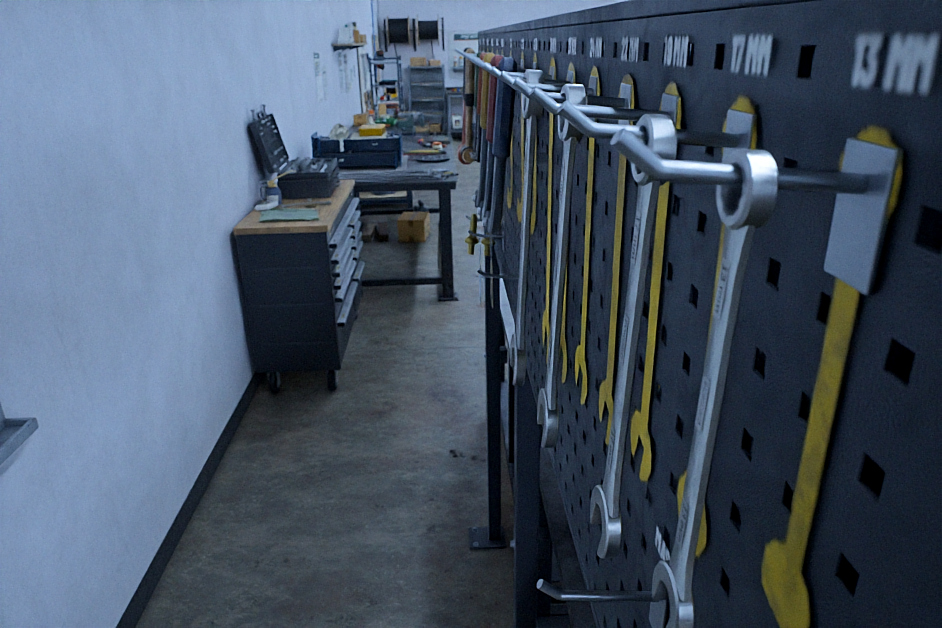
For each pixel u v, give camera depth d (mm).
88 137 2096
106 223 2191
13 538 1667
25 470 1725
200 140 3078
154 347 2518
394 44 12323
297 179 3909
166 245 2661
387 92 12366
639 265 290
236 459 3188
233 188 3541
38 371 1797
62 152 1948
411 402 3657
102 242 2161
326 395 3748
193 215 2960
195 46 3053
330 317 3563
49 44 1899
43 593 1779
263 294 3498
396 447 3255
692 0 326
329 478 3035
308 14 5774
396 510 2818
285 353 3629
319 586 2432
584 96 429
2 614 1613
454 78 13047
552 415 512
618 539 332
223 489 2974
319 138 5070
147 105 2530
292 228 3367
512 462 2766
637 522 462
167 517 2575
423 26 12246
